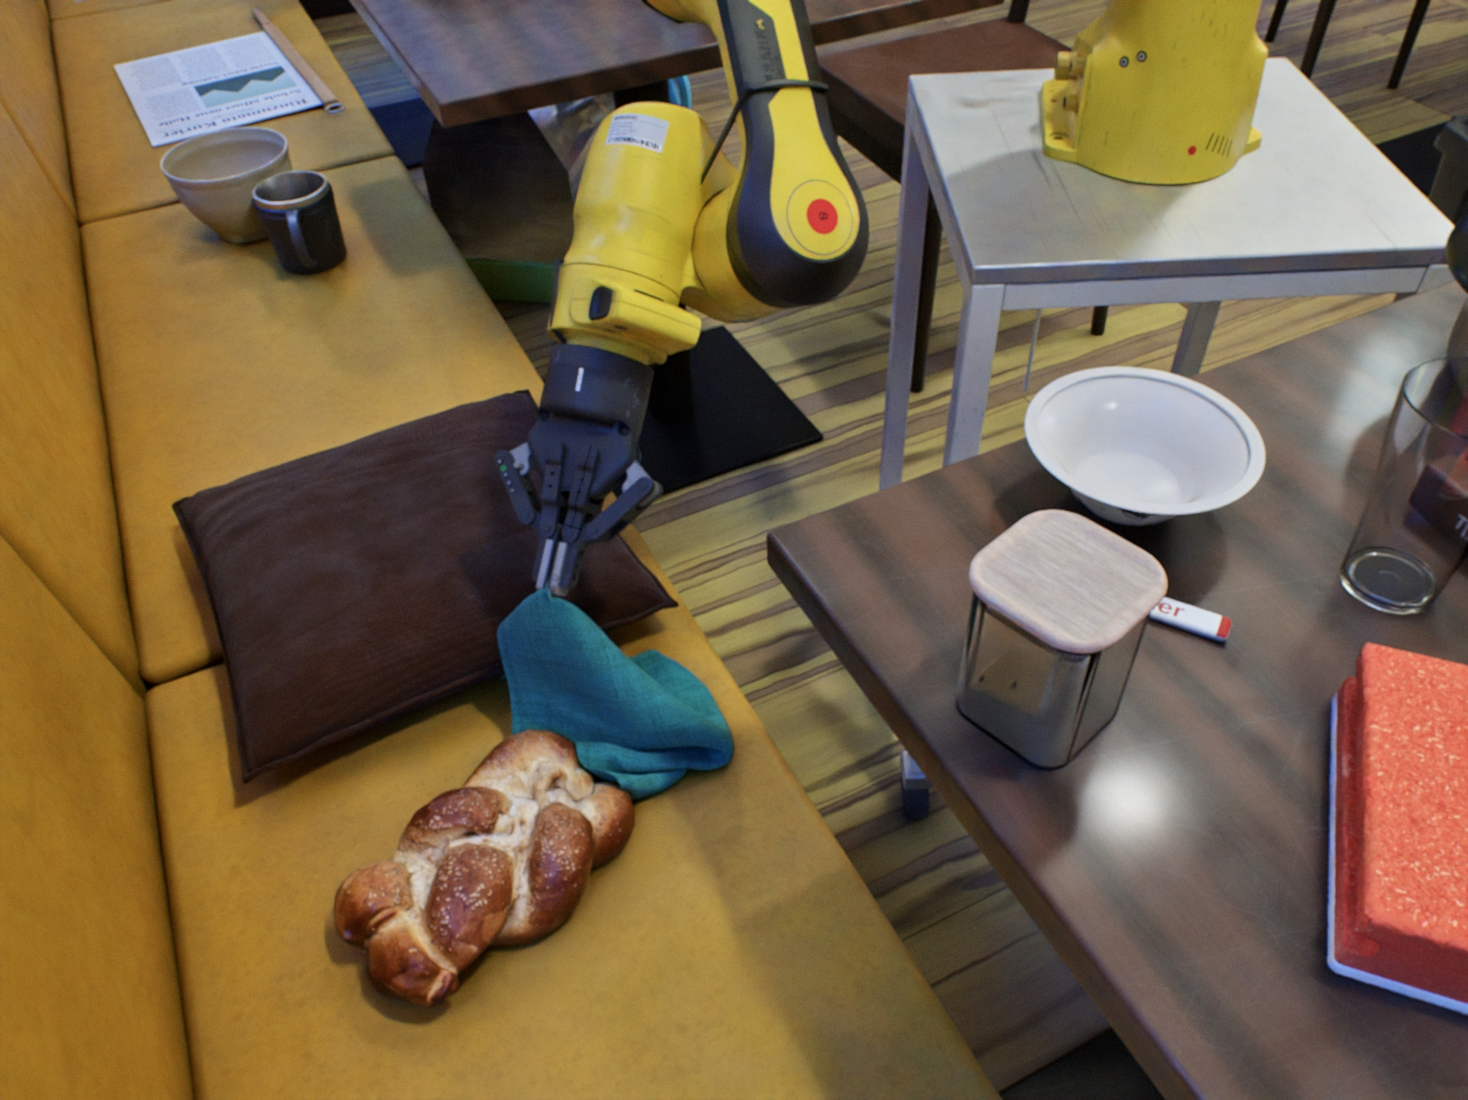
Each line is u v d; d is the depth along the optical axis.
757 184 0.717
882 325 2.147
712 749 0.877
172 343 1.335
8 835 0.622
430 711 0.921
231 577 0.922
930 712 0.550
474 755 0.887
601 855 0.794
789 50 0.731
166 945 0.773
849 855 1.328
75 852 0.694
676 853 0.818
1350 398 0.720
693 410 1.952
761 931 0.772
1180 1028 0.436
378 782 0.872
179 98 1.863
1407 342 0.762
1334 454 0.680
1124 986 0.448
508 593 0.901
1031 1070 1.144
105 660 0.894
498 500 0.972
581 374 0.760
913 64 1.883
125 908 0.730
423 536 0.932
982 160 0.960
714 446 1.877
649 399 1.924
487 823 0.765
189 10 2.195
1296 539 0.628
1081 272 0.839
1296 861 0.485
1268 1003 0.442
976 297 0.852
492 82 1.148
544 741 0.828
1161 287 0.851
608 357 0.761
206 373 1.287
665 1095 0.696
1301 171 0.924
